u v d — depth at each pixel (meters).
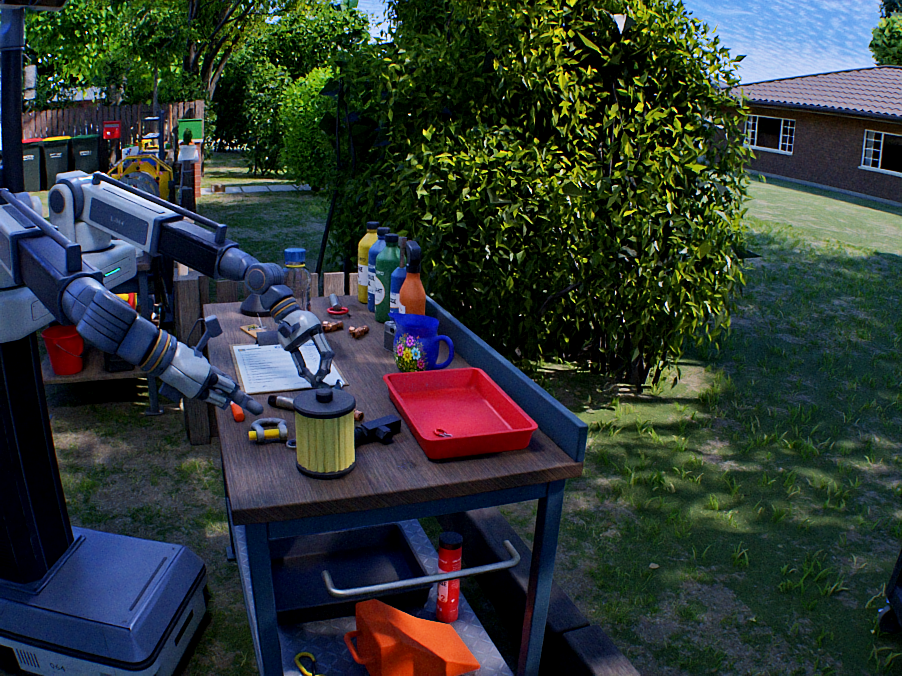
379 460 1.217
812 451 3.217
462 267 3.513
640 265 3.202
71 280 0.903
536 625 1.366
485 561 2.168
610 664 1.619
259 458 1.195
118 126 11.914
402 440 1.293
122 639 1.532
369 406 1.428
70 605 1.584
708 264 3.660
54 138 11.492
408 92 3.880
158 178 5.077
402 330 1.540
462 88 3.970
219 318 1.928
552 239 3.842
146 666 1.535
